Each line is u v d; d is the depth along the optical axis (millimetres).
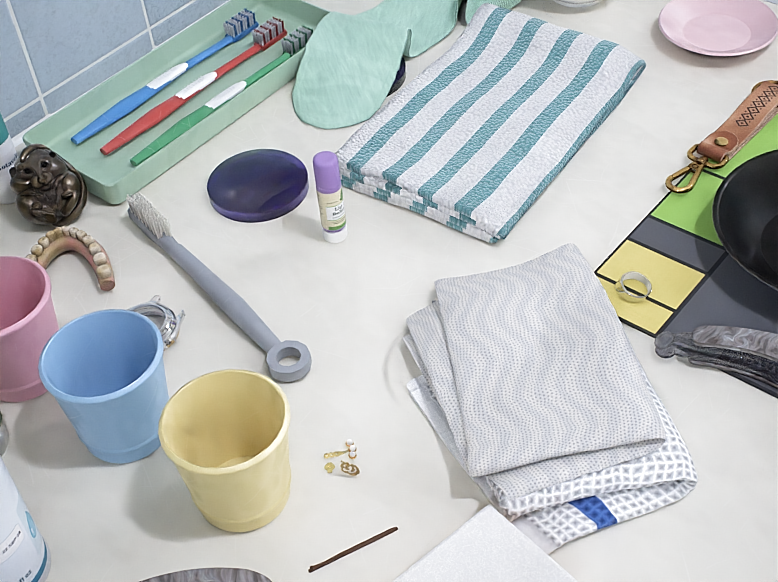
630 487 581
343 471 617
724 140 783
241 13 924
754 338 638
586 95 815
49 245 752
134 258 756
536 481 575
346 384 667
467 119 805
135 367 654
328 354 684
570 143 785
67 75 867
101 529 608
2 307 687
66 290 739
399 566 580
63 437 654
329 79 860
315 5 959
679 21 892
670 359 663
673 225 738
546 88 825
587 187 774
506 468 584
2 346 632
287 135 837
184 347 696
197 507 596
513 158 772
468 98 822
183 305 722
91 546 601
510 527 563
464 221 742
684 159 787
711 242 724
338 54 873
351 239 754
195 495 581
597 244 734
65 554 599
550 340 635
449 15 927
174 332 696
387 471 622
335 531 597
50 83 858
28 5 813
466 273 724
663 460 585
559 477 577
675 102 832
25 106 849
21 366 650
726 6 899
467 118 806
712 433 624
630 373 605
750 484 600
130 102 859
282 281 731
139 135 844
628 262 717
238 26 921
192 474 557
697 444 620
